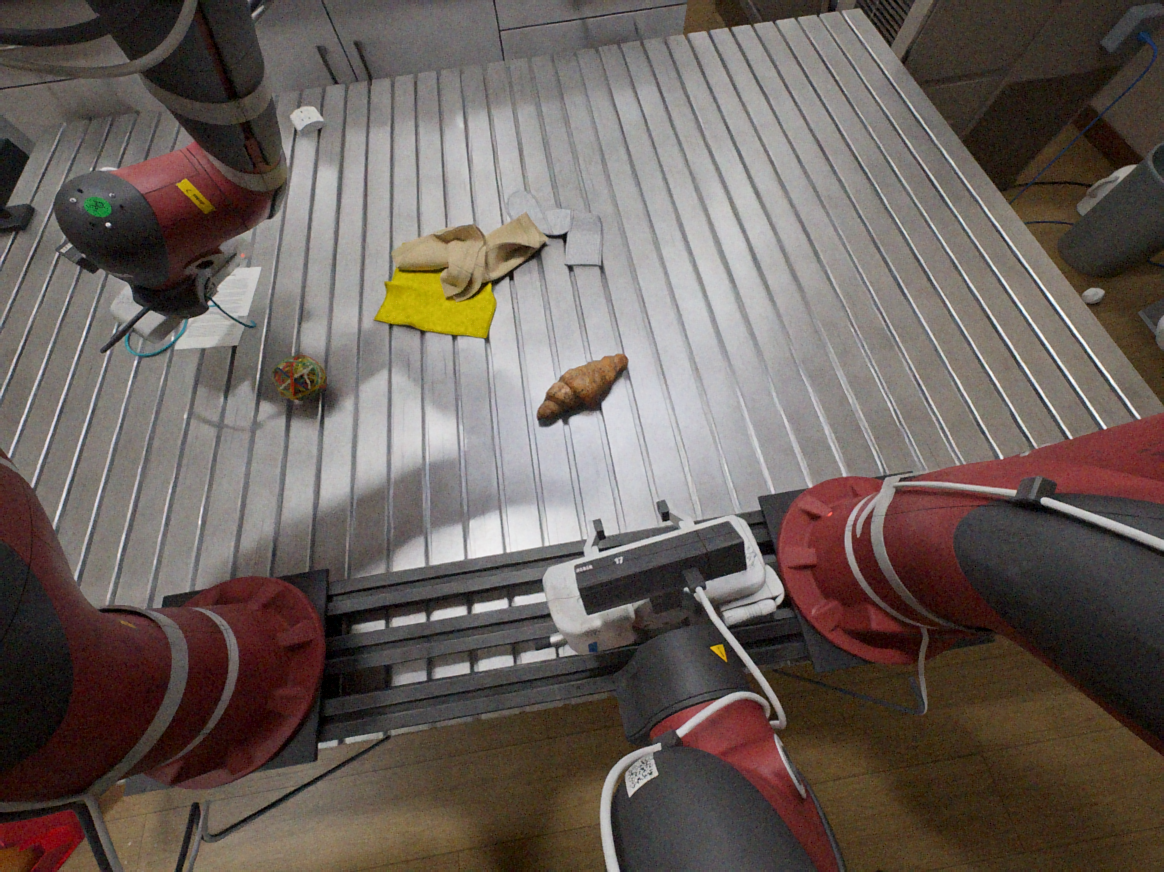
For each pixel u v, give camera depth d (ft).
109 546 1.964
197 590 1.724
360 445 2.101
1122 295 5.014
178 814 3.526
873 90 2.942
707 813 0.547
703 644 1.039
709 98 2.987
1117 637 0.603
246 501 2.019
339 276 2.518
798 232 2.494
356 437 2.162
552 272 2.461
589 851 3.324
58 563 0.867
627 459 2.014
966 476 0.980
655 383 2.160
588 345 2.286
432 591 1.701
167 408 2.227
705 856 0.508
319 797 3.527
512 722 3.666
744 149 2.778
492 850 3.351
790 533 1.675
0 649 0.721
